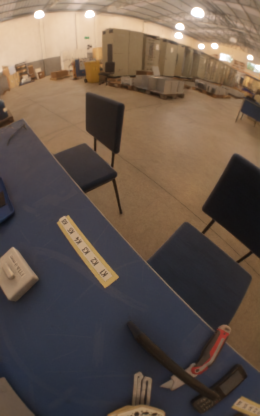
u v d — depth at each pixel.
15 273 0.245
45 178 0.445
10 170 0.477
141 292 0.263
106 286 0.268
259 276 0.892
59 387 0.137
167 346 0.198
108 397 0.133
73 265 0.292
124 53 4.532
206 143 2.065
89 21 8.114
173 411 0.102
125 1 5.314
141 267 0.293
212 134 2.304
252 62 12.210
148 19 9.691
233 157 0.399
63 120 2.487
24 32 6.023
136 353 0.192
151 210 1.292
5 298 0.234
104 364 0.178
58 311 0.234
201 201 1.361
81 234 0.334
